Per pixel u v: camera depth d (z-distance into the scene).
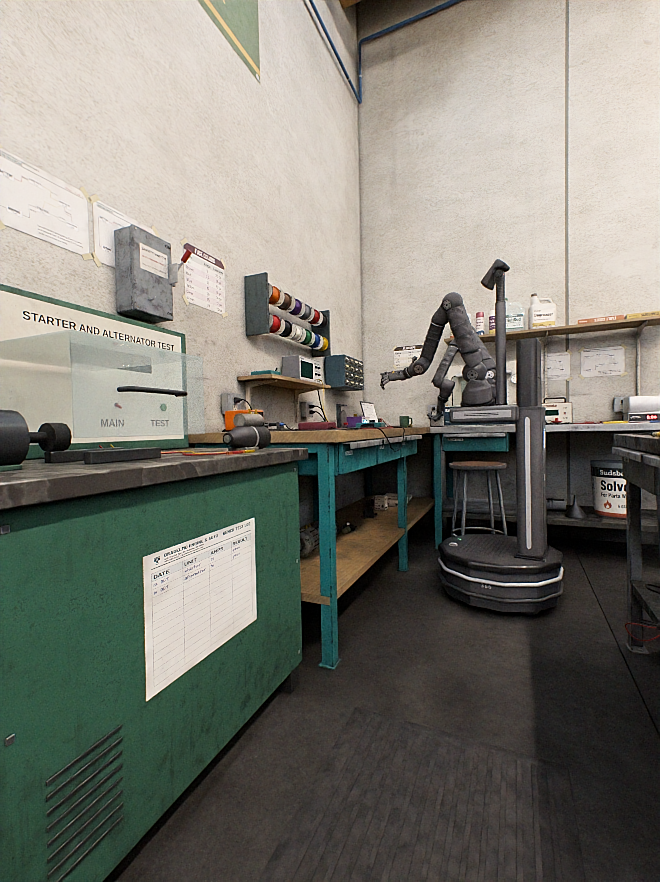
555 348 3.329
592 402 3.236
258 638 1.247
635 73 3.083
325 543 1.587
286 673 1.393
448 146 3.624
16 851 0.653
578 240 3.248
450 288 3.645
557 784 1.056
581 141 3.227
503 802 1.007
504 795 1.026
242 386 2.240
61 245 1.360
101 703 0.781
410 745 1.187
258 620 1.247
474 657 1.642
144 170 1.670
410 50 3.738
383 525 2.710
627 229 3.121
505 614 2.006
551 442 3.357
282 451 1.327
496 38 3.453
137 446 1.461
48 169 1.330
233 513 1.143
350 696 1.419
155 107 1.727
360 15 3.917
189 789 1.071
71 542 0.731
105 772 0.789
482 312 3.389
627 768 1.113
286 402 2.665
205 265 1.983
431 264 3.707
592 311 3.222
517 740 1.212
